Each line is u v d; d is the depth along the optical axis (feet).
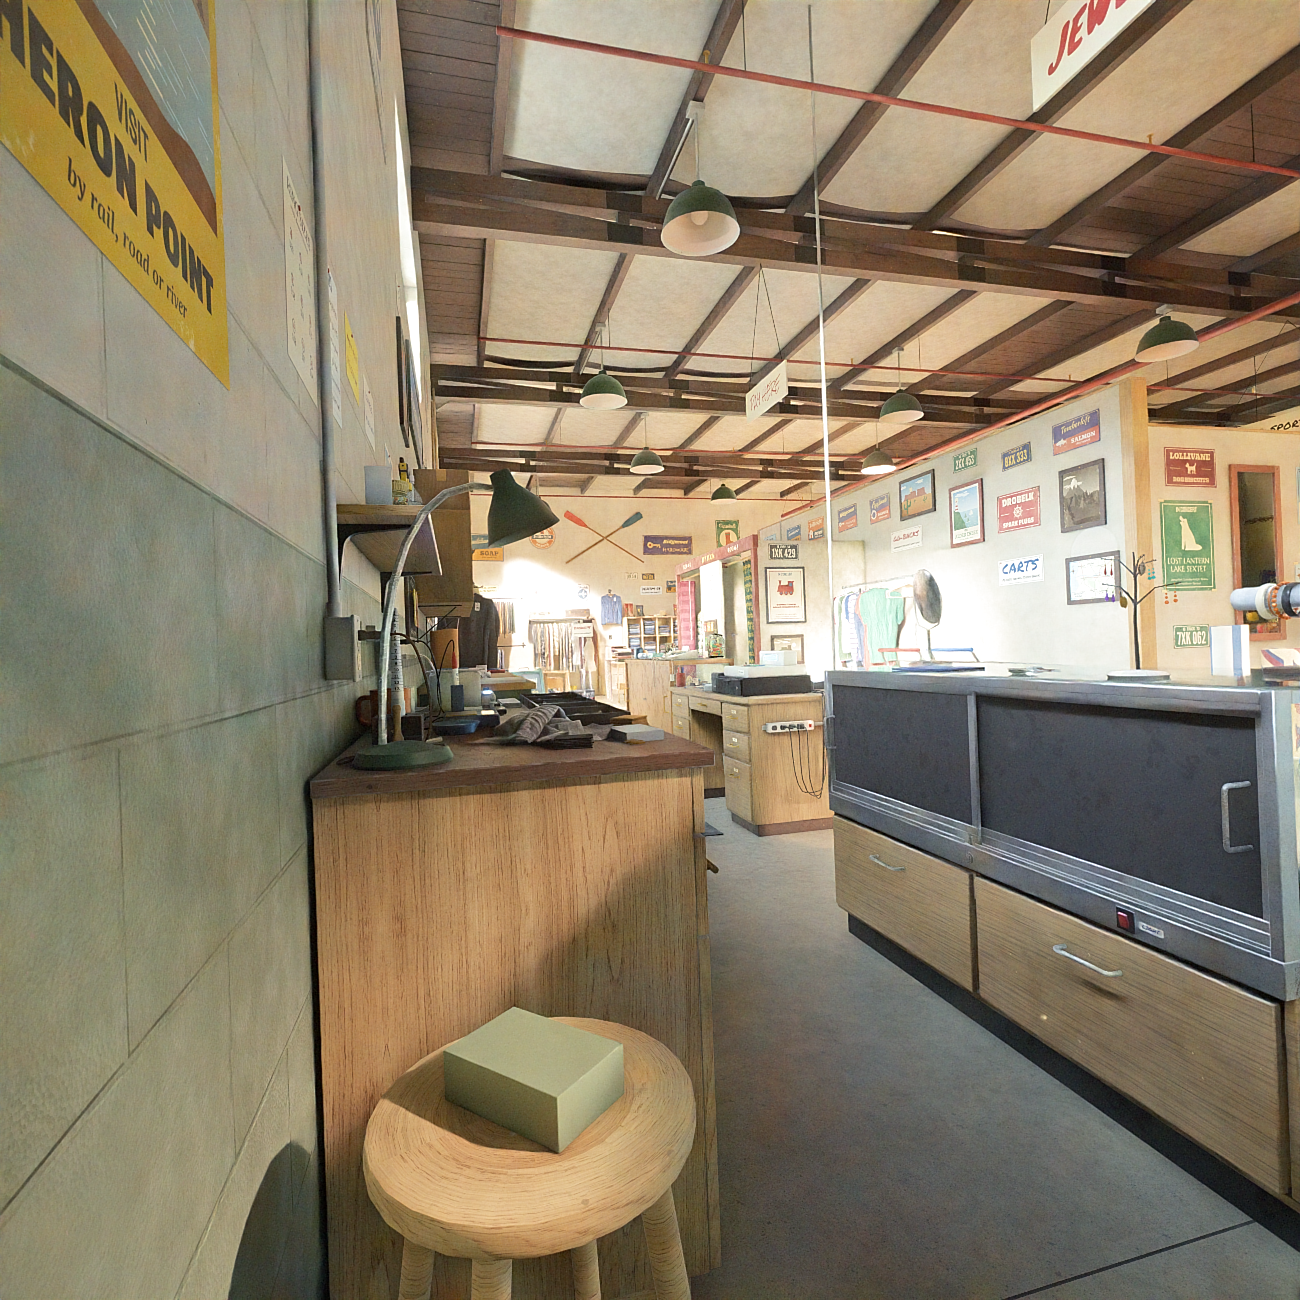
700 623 32.563
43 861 1.222
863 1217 4.337
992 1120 5.159
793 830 13.070
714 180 18.107
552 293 23.609
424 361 21.292
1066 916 5.263
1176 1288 3.796
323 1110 3.244
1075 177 18.643
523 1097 2.155
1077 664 16.828
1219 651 9.699
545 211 17.621
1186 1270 3.900
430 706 4.093
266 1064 2.499
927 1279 3.903
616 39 13.958
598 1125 2.200
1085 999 5.121
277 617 2.875
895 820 7.289
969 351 30.158
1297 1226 3.989
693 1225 3.678
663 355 29.207
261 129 2.899
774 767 12.949
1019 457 18.306
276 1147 2.587
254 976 2.396
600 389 24.641
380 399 7.517
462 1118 2.257
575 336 27.176
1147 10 13.747
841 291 24.558
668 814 3.674
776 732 12.969
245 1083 2.261
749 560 24.720
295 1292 2.779
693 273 22.816
